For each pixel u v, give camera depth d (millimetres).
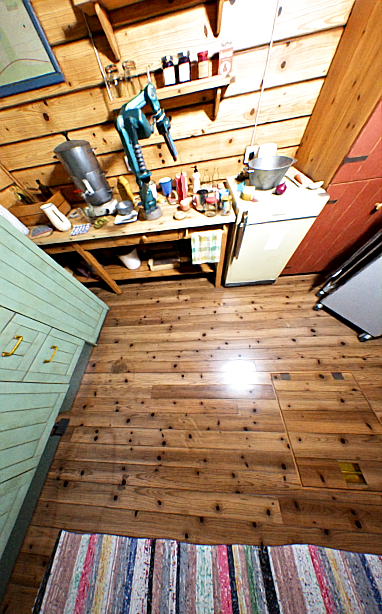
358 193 884
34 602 701
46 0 677
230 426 965
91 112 951
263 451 882
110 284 1583
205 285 1664
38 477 897
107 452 970
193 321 1429
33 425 844
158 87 872
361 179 826
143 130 507
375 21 605
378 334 1043
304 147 1024
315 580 642
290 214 915
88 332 1294
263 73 833
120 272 1644
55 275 1027
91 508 843
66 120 980
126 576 705
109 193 1105
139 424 1032
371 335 1095
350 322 1236
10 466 734
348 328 1212
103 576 713
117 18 710
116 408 1103
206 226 1027
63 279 1086
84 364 1293
